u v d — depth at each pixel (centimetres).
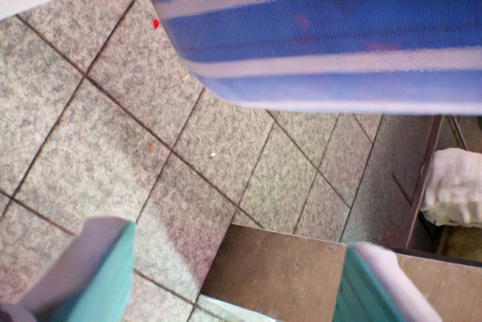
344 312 13.1
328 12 14.6
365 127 200.5
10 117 93.7
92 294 9.7
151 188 121.4
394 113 220.0
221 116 137.9
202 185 134.2
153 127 120.6
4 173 93.5
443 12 12.2
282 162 160.0
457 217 236.0
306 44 15.7
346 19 14.3
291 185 164.5
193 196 132.0
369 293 11.5
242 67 18.1
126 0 112.0
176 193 127.4
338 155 185.8
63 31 100.9
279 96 18.4
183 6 18.8
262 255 131.3
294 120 163.5
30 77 96.2
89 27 105.4
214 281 135.4
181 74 126.1
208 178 135.8
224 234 142.0
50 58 99.2
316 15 14.9
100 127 109.4
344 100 16.8
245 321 151.4
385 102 15.8
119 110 112.9
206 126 133.9
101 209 110.9
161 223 124.3
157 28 119.3
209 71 19.5
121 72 112.6
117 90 112.1
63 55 101.7
